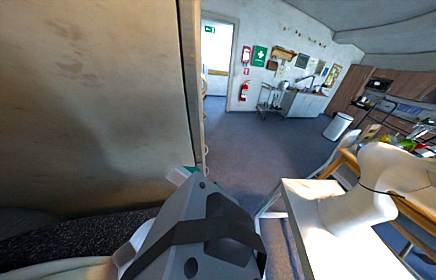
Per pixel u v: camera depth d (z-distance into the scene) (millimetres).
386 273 259
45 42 85
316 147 2059
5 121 108
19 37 80
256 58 2159
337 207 337
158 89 144
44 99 106
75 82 108
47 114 115
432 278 684
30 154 135
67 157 155
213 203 64
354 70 3080
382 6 1253
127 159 196
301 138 2278
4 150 124
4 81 92
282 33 2109
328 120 3670
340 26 2058
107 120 145
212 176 1235
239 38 1969
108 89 124
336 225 326
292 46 2329
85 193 214
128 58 114
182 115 178
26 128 116
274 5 1774
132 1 88
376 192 234
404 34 1419
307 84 3128
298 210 404
